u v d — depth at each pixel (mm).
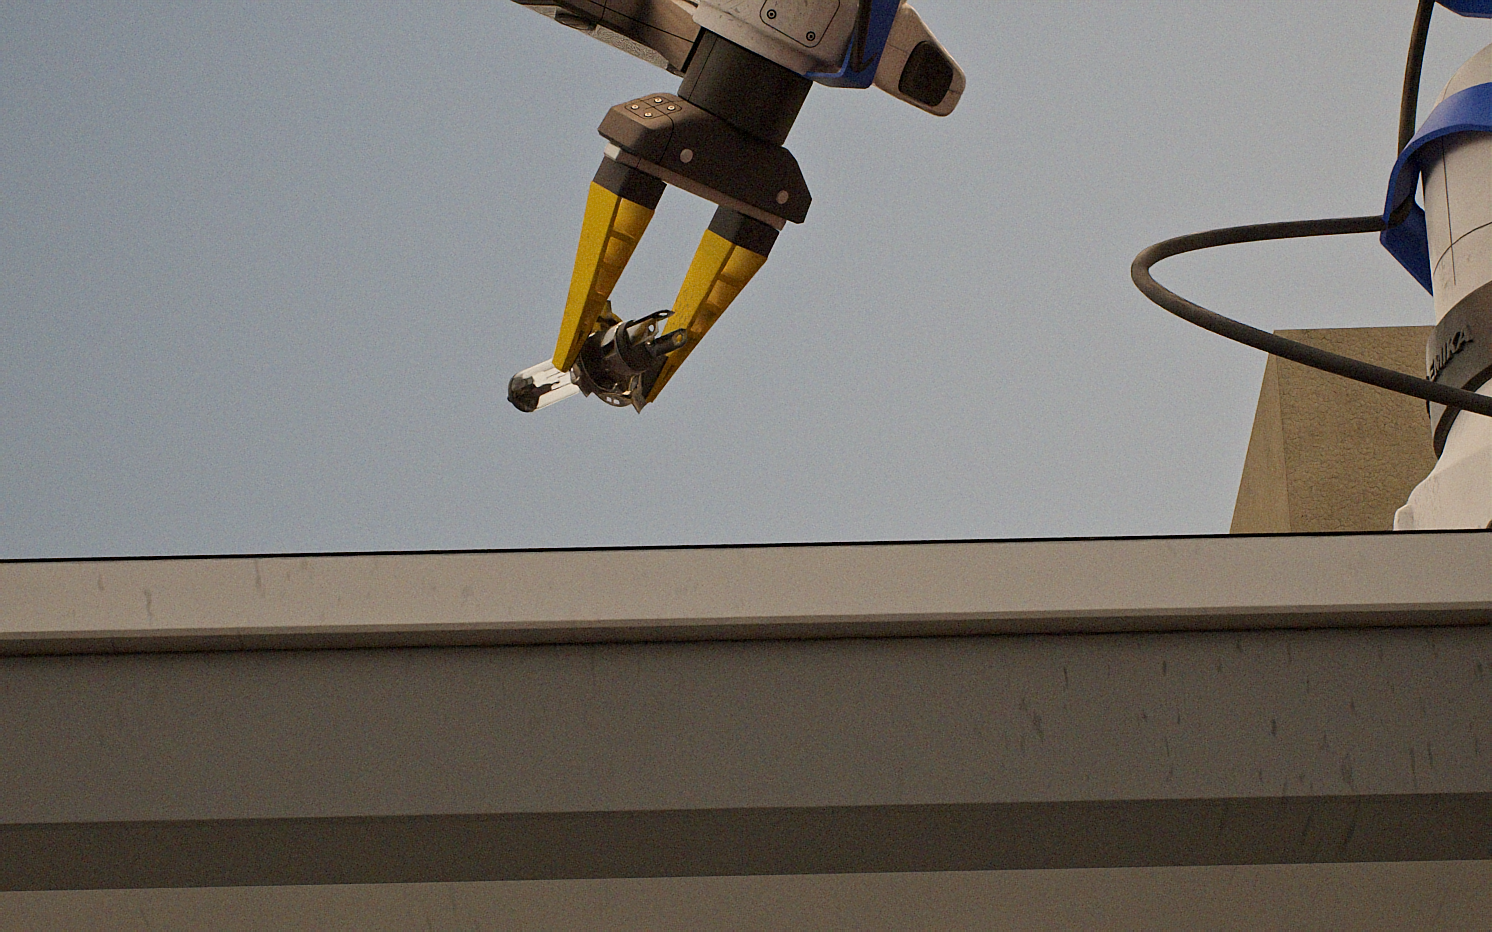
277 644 1091
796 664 1091
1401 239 1355
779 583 1089
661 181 1699
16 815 1073
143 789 1076
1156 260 1232
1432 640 1094
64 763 1079
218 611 1085
